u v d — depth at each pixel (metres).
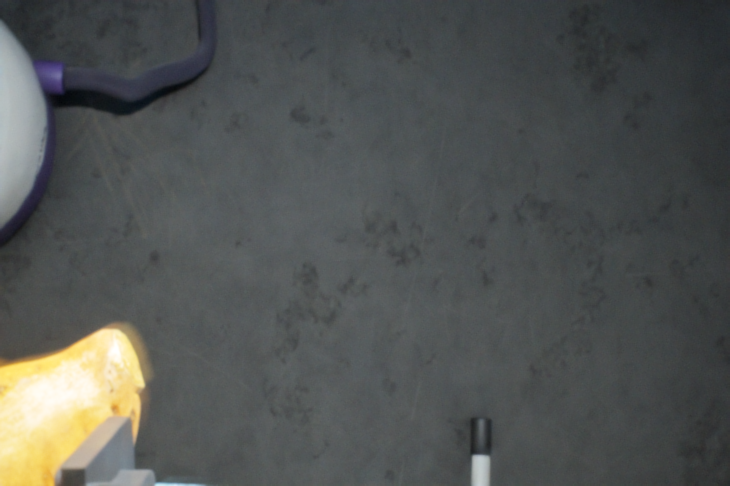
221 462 1.315
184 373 1.319
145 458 1.304
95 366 0.240
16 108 1.157
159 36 1.350
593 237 1.399
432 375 1.357
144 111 1.340
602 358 1.386
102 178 1.326
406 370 1.353
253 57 1.363
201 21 1.332
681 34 1.438
